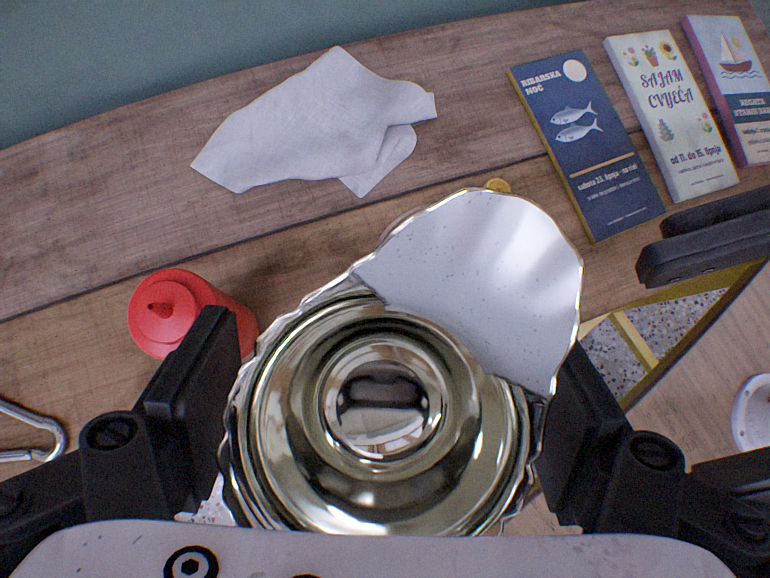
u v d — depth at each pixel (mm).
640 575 52
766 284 615
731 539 68
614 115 496
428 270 109
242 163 451
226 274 436
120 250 429
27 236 422
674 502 70
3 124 429
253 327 399
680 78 511
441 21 535
